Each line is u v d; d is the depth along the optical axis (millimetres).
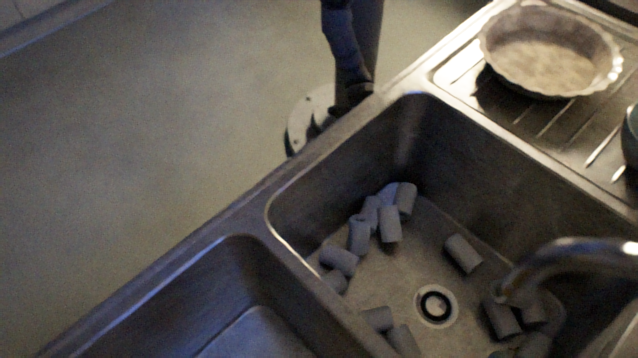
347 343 640
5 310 1550
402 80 853
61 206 1778
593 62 861
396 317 886
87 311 1540
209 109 2044
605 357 582
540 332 862
